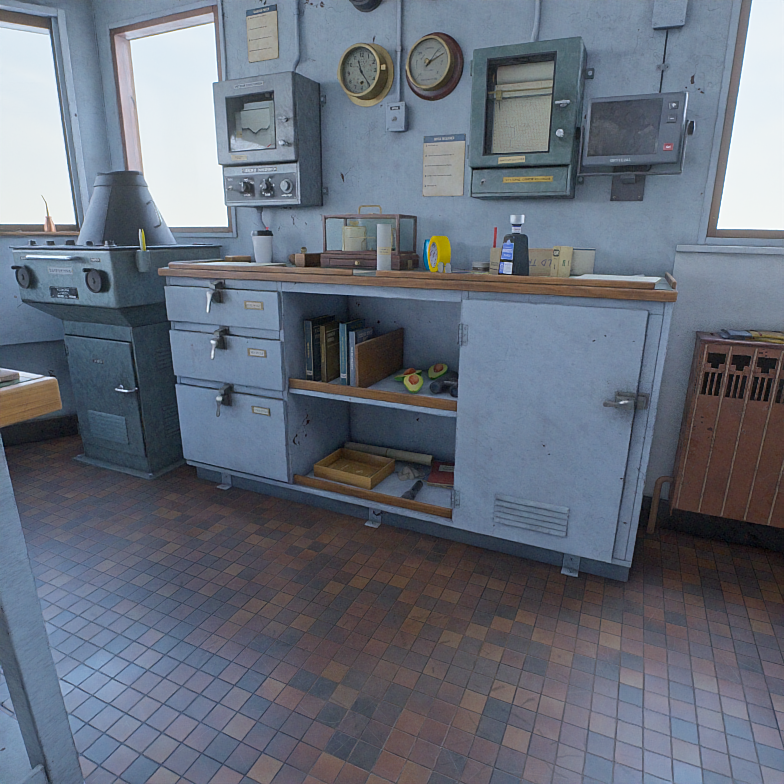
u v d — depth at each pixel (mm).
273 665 1287
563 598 1539
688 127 1469
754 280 1615
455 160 1895
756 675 1259
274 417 1929
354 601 1521
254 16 2063
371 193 2062
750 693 1208
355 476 1978
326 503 2023
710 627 1421
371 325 2201
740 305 1648
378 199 2056
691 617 1460
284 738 1096
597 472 1492
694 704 1180
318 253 2080
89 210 2150
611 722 1137
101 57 2429
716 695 1204
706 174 1600
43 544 1773
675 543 1821
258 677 1250
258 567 1672
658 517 1909
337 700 1191
